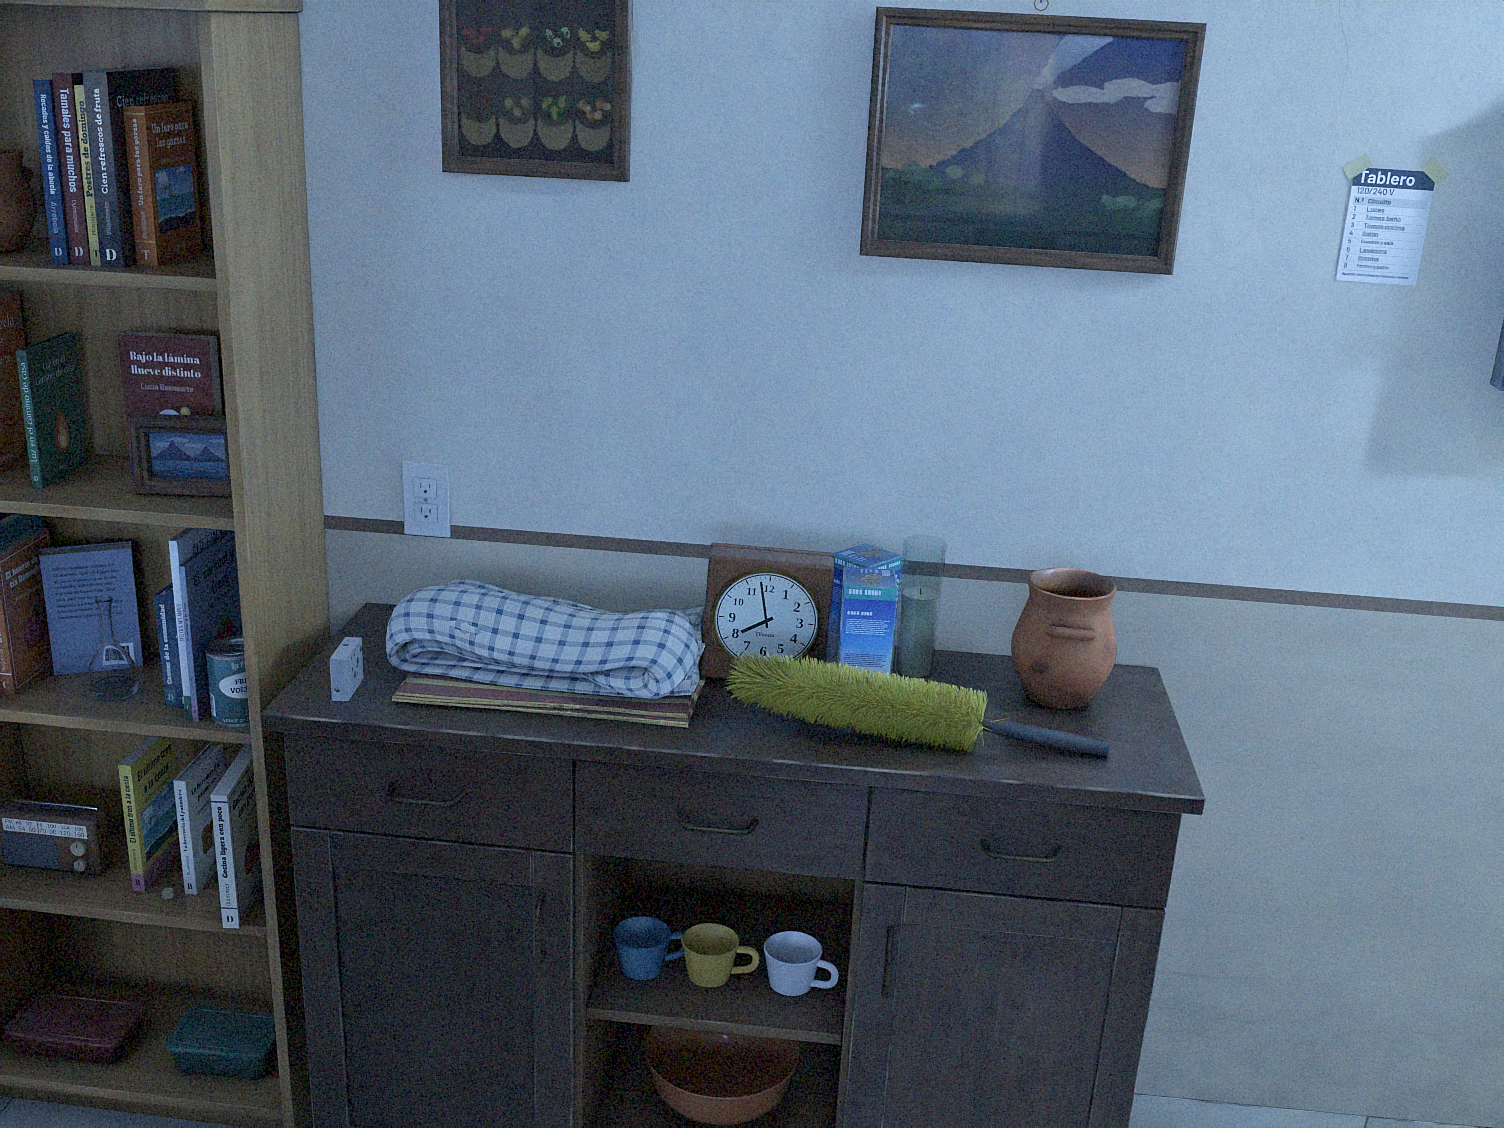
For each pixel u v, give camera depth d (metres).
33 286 2.189
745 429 2.158
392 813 1.986
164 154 1.965
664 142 2.033
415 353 2.172
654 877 2.411
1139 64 1.923
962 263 2.045
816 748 1.909
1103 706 2.065
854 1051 2.036
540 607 2.078
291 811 2.003
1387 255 1.979
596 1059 2.239
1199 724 2.236
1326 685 2.193
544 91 2.016
